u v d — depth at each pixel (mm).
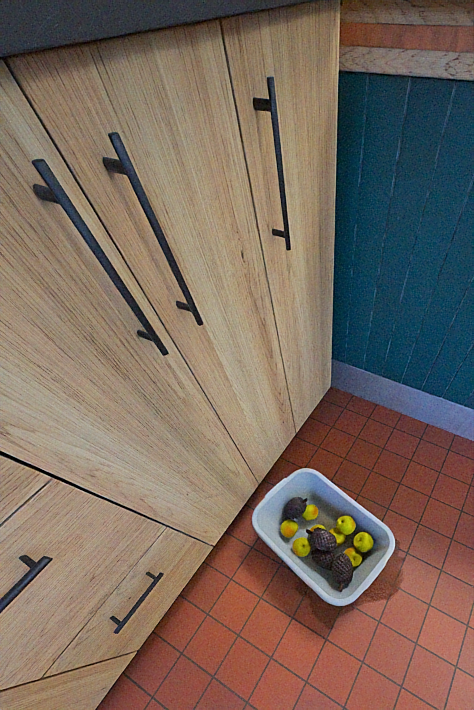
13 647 382
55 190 209
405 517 943
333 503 882
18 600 358
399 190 584
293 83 376
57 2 181
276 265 506
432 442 1084
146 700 723
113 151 250
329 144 488
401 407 1122
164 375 401
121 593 532
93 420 341
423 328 807
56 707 513
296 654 765
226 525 812
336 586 806
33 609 383
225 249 397
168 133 280
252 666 754
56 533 363
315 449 1078
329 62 412
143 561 548
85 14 193
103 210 262
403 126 509
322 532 771
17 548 329
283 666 752
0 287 227
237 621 805
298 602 826
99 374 323
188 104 284
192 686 735
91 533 411
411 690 723
